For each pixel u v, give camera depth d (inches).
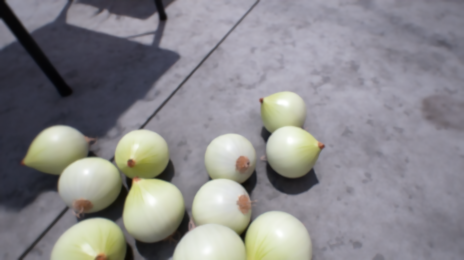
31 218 15.40
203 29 28.97
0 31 31.11
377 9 29.91
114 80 23.73
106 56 26.40
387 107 19.76
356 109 19.80
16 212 15.70
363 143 17.69
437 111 19.23
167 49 26.67
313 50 25.21
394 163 16.54
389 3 30.71
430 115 19.01
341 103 20.30
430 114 19.07
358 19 28.65
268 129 17.36
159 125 19.78
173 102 21.38
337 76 22.46
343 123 18.95
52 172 15.74
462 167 16.10
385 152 17.12
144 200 12.34
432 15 28.38
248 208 12.74
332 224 14.25
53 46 28.21
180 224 14.70
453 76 21.67
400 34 26.25
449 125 18.31
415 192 15.20
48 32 30.34
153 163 14.86
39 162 15.09
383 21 28.09
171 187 13.46
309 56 24.60
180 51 26.30
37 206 15.89
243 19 30.00
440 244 13.29
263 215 12.18
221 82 22.75
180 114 20.43
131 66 25.03
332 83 21.90
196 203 12.68
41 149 15.01
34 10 34.52
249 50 25.78
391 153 17.05
